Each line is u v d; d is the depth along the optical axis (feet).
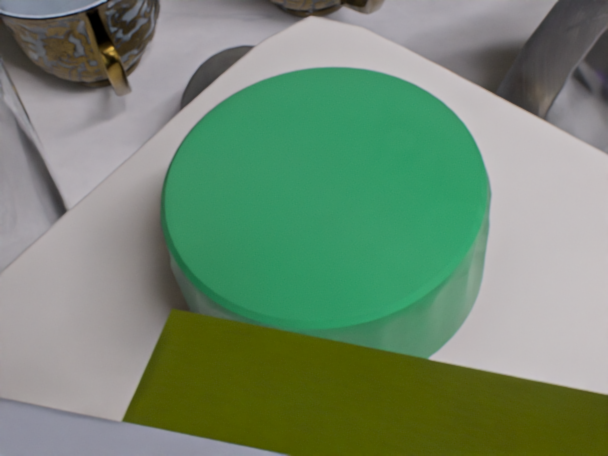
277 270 0.335
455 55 1.260
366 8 1.206
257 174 0.358
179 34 1.359
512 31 1.265
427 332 0.341
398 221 0.337
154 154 0.467
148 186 0.454
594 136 0.940
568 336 0.377
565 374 0.371
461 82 0.463
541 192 0.414
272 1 1.289
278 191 0.352
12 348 0.422
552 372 0.371
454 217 0.335
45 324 0.422
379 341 0.333
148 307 0.409
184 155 0.368
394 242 0.333
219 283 0.336
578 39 0.737
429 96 0.364
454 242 0.329
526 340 0.376
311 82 0.376
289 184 0.353
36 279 0.439
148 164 0.464
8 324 0.428
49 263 0.443
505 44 1.256
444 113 0.358
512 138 0.436
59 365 0.410
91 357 0.407
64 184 1.253
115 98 1.316
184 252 0.345
